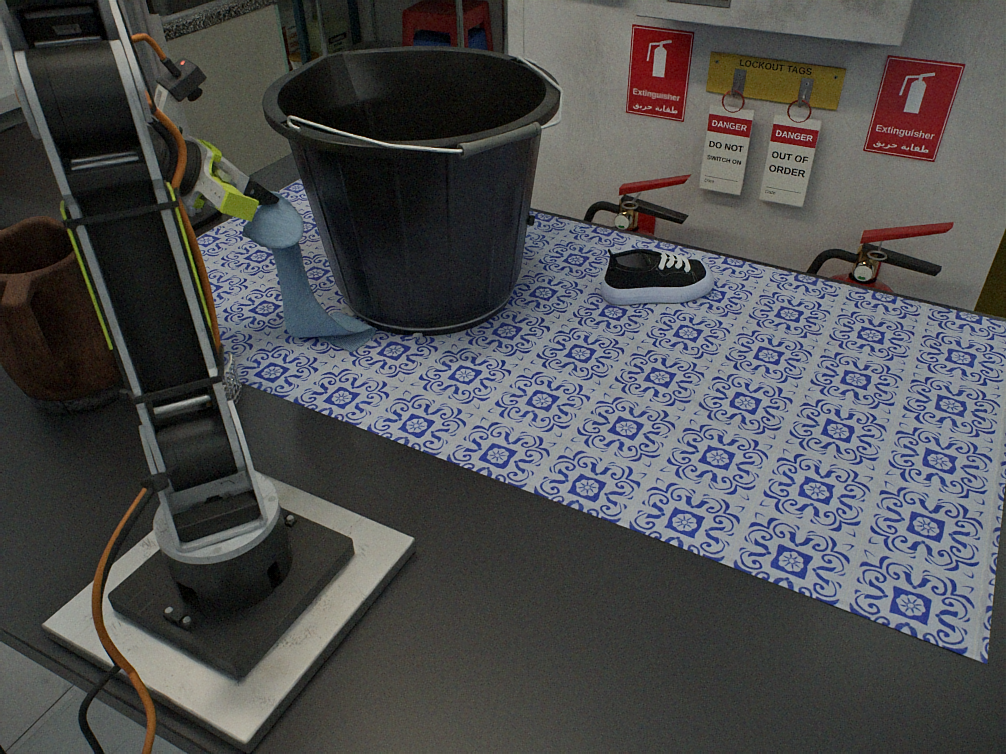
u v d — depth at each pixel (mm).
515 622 699
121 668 636
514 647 680
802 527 782
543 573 740
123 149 565
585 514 796
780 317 1062
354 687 652
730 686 653
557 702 642
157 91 807
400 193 877
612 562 750
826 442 875
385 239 922
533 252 1197
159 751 1304
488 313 1044
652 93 1367
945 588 727
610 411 916
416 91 1098
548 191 1560
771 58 1260
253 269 1159
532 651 677
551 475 836
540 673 662
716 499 810
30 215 2347
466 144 819
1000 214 1241
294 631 673
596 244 1216
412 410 917
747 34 1257
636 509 800
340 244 962
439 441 877
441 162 858
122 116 521
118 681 658
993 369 975
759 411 915
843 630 694
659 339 1025
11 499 814
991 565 747
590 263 1172
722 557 753
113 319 576
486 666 667
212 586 649
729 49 1280
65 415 913
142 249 596
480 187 899
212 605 663
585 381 958
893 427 893
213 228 1254
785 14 1117
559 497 812
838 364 983
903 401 929
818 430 890
